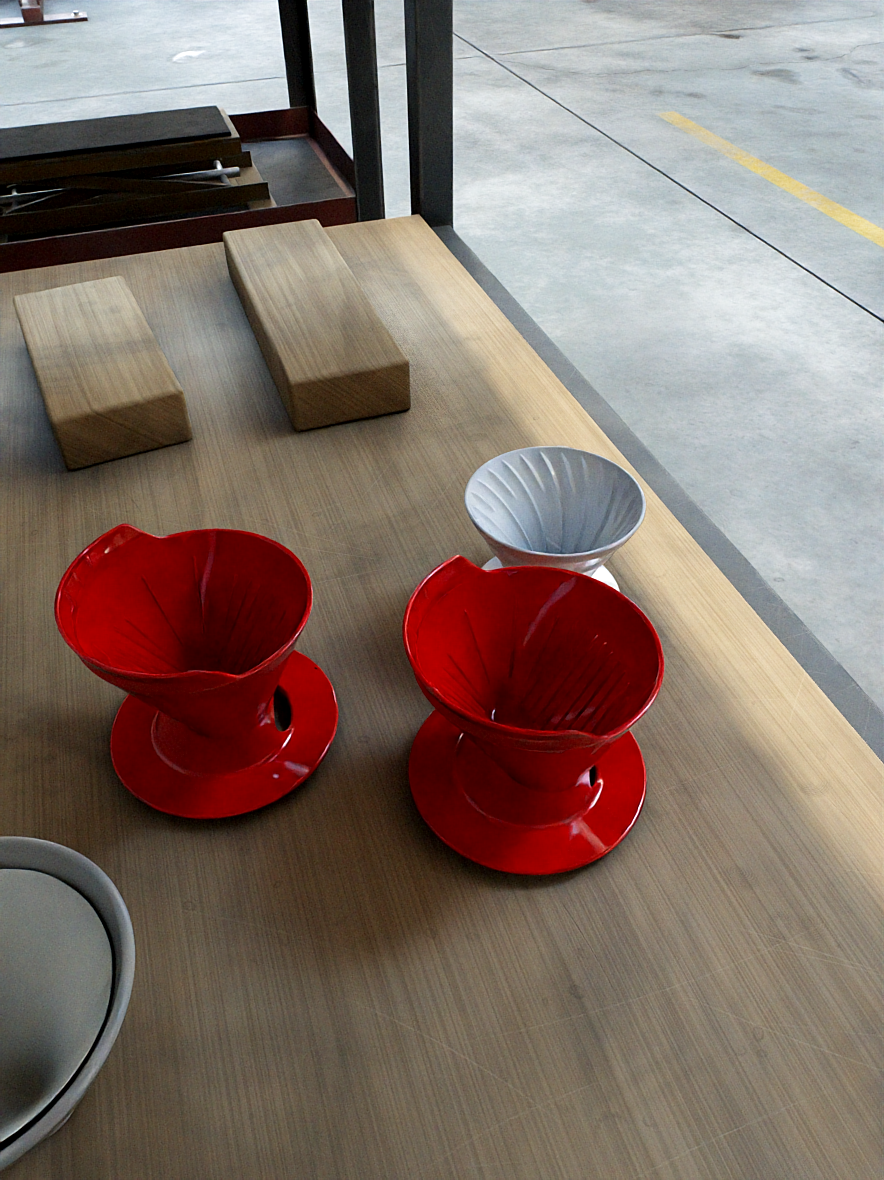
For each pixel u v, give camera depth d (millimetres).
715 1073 366
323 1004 388
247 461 680
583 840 433
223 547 474
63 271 928
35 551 608
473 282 896
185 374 774
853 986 391
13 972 347
